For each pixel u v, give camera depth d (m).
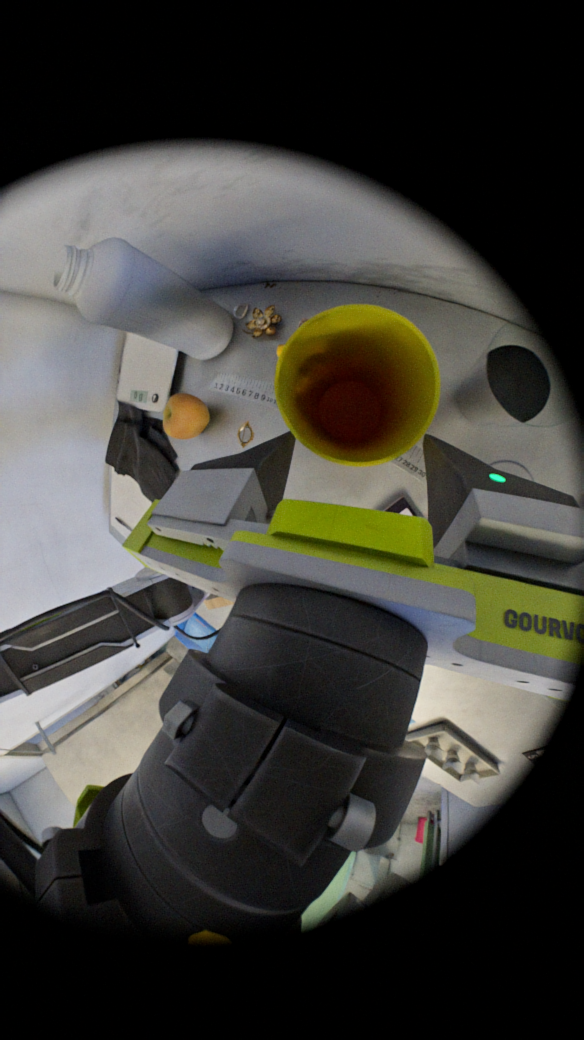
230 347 0.227
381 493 0.183
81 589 0.778
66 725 1.632
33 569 0.562
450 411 0.106
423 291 0.070
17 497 0.427
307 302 0.143
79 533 0.646
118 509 0.561
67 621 0.179
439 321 0.076
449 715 0.151
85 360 0.363
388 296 0.092
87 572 0.761
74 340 0.315
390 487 0.174
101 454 0.558
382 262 0.067
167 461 0.369
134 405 0.364
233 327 0.210
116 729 1.745
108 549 0.790
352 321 0.058
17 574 0.520
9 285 0.151
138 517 0.506
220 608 0.424
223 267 0.146
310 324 0.064
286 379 0.094
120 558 0.871
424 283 0.062
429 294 0.069
